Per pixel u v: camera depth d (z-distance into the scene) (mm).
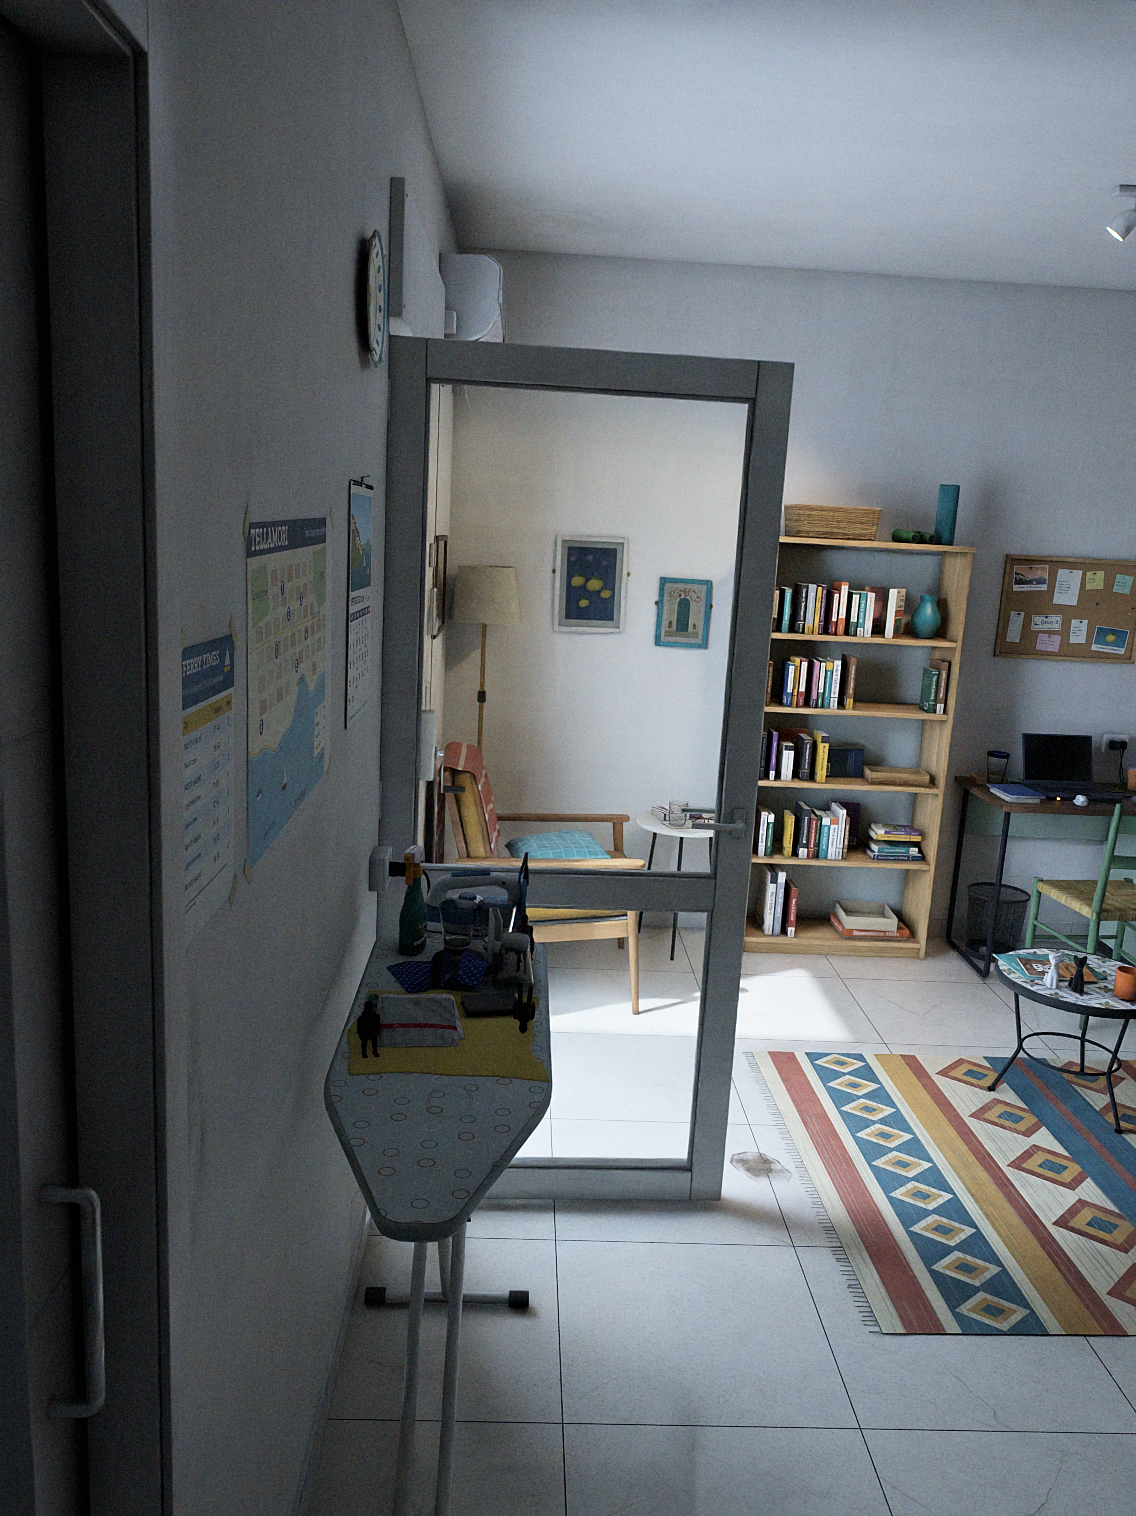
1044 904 5278
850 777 4969
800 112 2944
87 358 942
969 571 4651
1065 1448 2323
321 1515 2074
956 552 4764
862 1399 2425
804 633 4714
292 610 1616
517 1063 1957
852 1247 2934
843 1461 2260
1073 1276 2867
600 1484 2174
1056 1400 2453
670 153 3325
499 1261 2809
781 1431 2327
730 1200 3118
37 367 944
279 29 1386
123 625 986
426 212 3260
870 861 4909
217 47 1130
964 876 5237
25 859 964
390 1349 2494
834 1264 2869
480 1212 3002
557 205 3941
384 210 2386
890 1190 3200
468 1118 1771
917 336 4758
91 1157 1083
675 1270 2812
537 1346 2528
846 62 2617
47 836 1007
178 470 1030
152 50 913
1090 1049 4183
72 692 995
